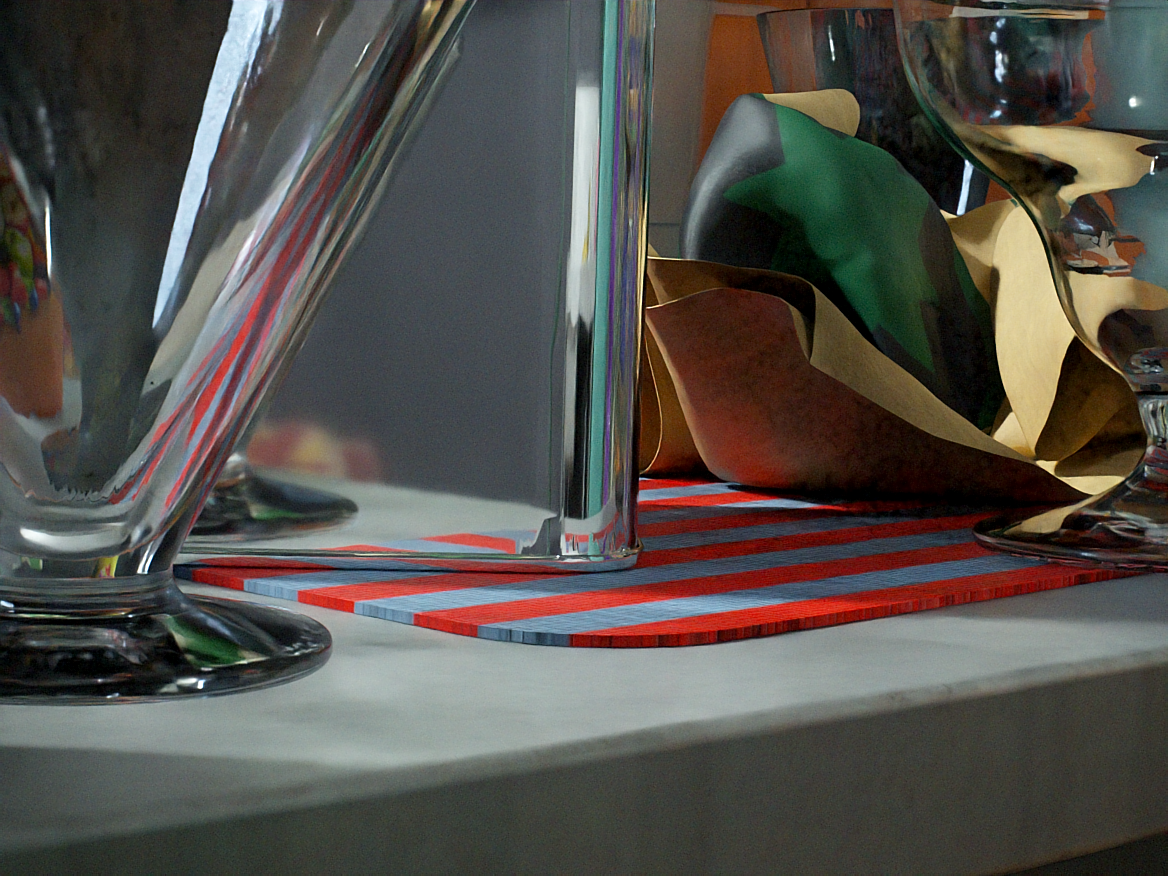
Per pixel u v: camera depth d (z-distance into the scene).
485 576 0.434
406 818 0.296
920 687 0.360
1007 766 0.371
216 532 0.432
